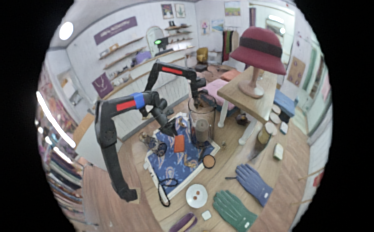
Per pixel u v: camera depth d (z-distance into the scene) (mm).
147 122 1724
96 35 1179
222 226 195
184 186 348
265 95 301
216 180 340
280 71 158
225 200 266
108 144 189
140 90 1327
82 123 954
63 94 675
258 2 750
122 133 1447
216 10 1934
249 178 294
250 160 355
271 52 154
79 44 888
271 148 350
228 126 522
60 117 651
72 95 2114
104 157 192
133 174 1087
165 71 465
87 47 1160
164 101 469
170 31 2581
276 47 134
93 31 1041
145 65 1169
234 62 2704
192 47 3116
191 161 424
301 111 1052
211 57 3457
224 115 456
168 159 450
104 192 834
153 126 1693
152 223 625
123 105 244
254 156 338
